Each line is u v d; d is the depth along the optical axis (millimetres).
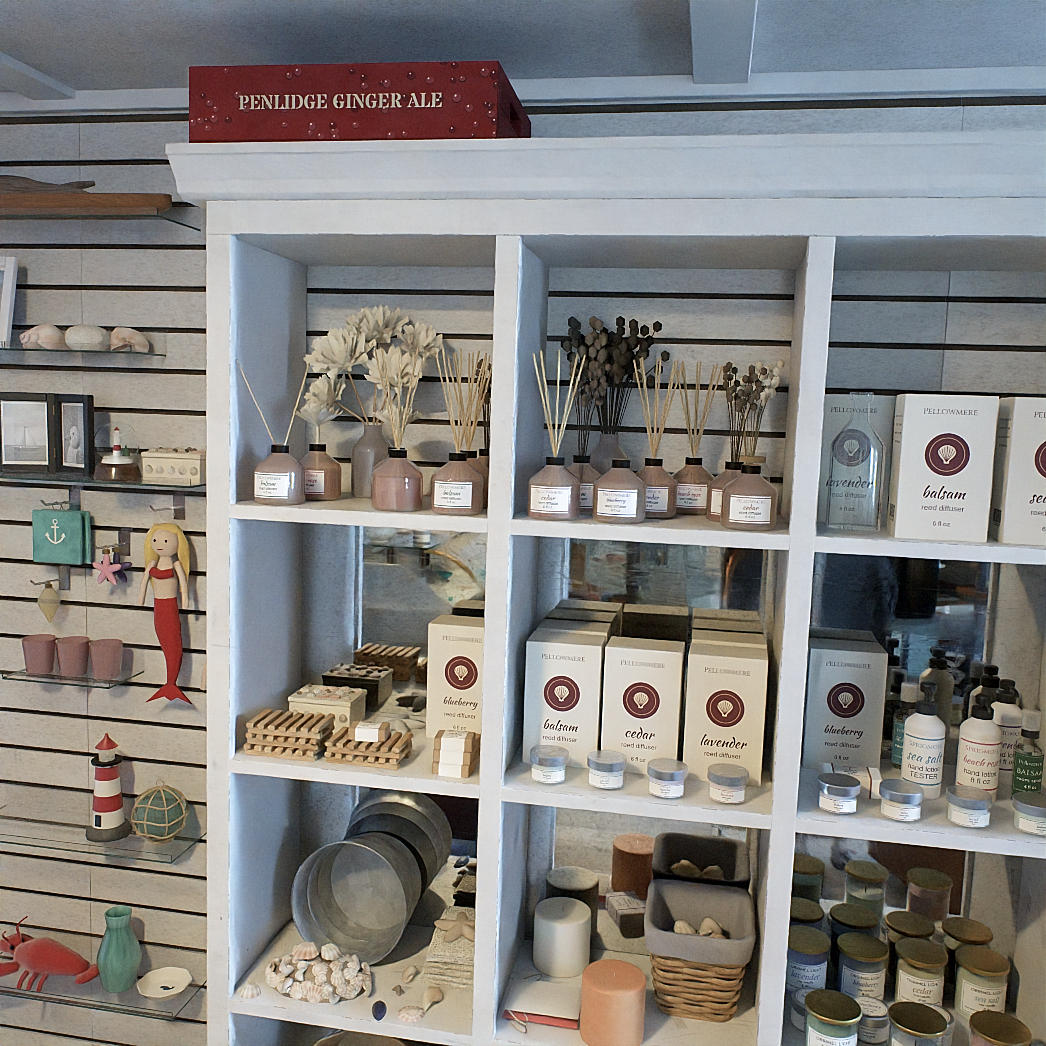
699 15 1367
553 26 1469
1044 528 1359
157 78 1771
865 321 1644
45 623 1983
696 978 1606
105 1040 2058
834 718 1616
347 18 1466
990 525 1440
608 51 1562
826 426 1560
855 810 1442
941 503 1379
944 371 1629
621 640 1619
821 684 1614
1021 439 1354
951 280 1613
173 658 1868
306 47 1591
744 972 1606
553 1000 1609
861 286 1639
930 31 1439
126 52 1643
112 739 1982
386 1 1399
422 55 1609
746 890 1745
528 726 1607
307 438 1843
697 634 1683
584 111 1708
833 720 1617
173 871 1988
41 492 1955
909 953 1658
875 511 1560
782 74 1626
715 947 1575
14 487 1965
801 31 1455
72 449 1865
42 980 1923
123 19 1500
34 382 1933
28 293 1916
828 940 1690
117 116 1864
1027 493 1359
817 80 1618
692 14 1365
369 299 1794
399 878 1723
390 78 1413
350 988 1634
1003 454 1392
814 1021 1511
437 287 1769
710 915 1750
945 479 1375
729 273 1675
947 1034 1555
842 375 1659
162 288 1883
